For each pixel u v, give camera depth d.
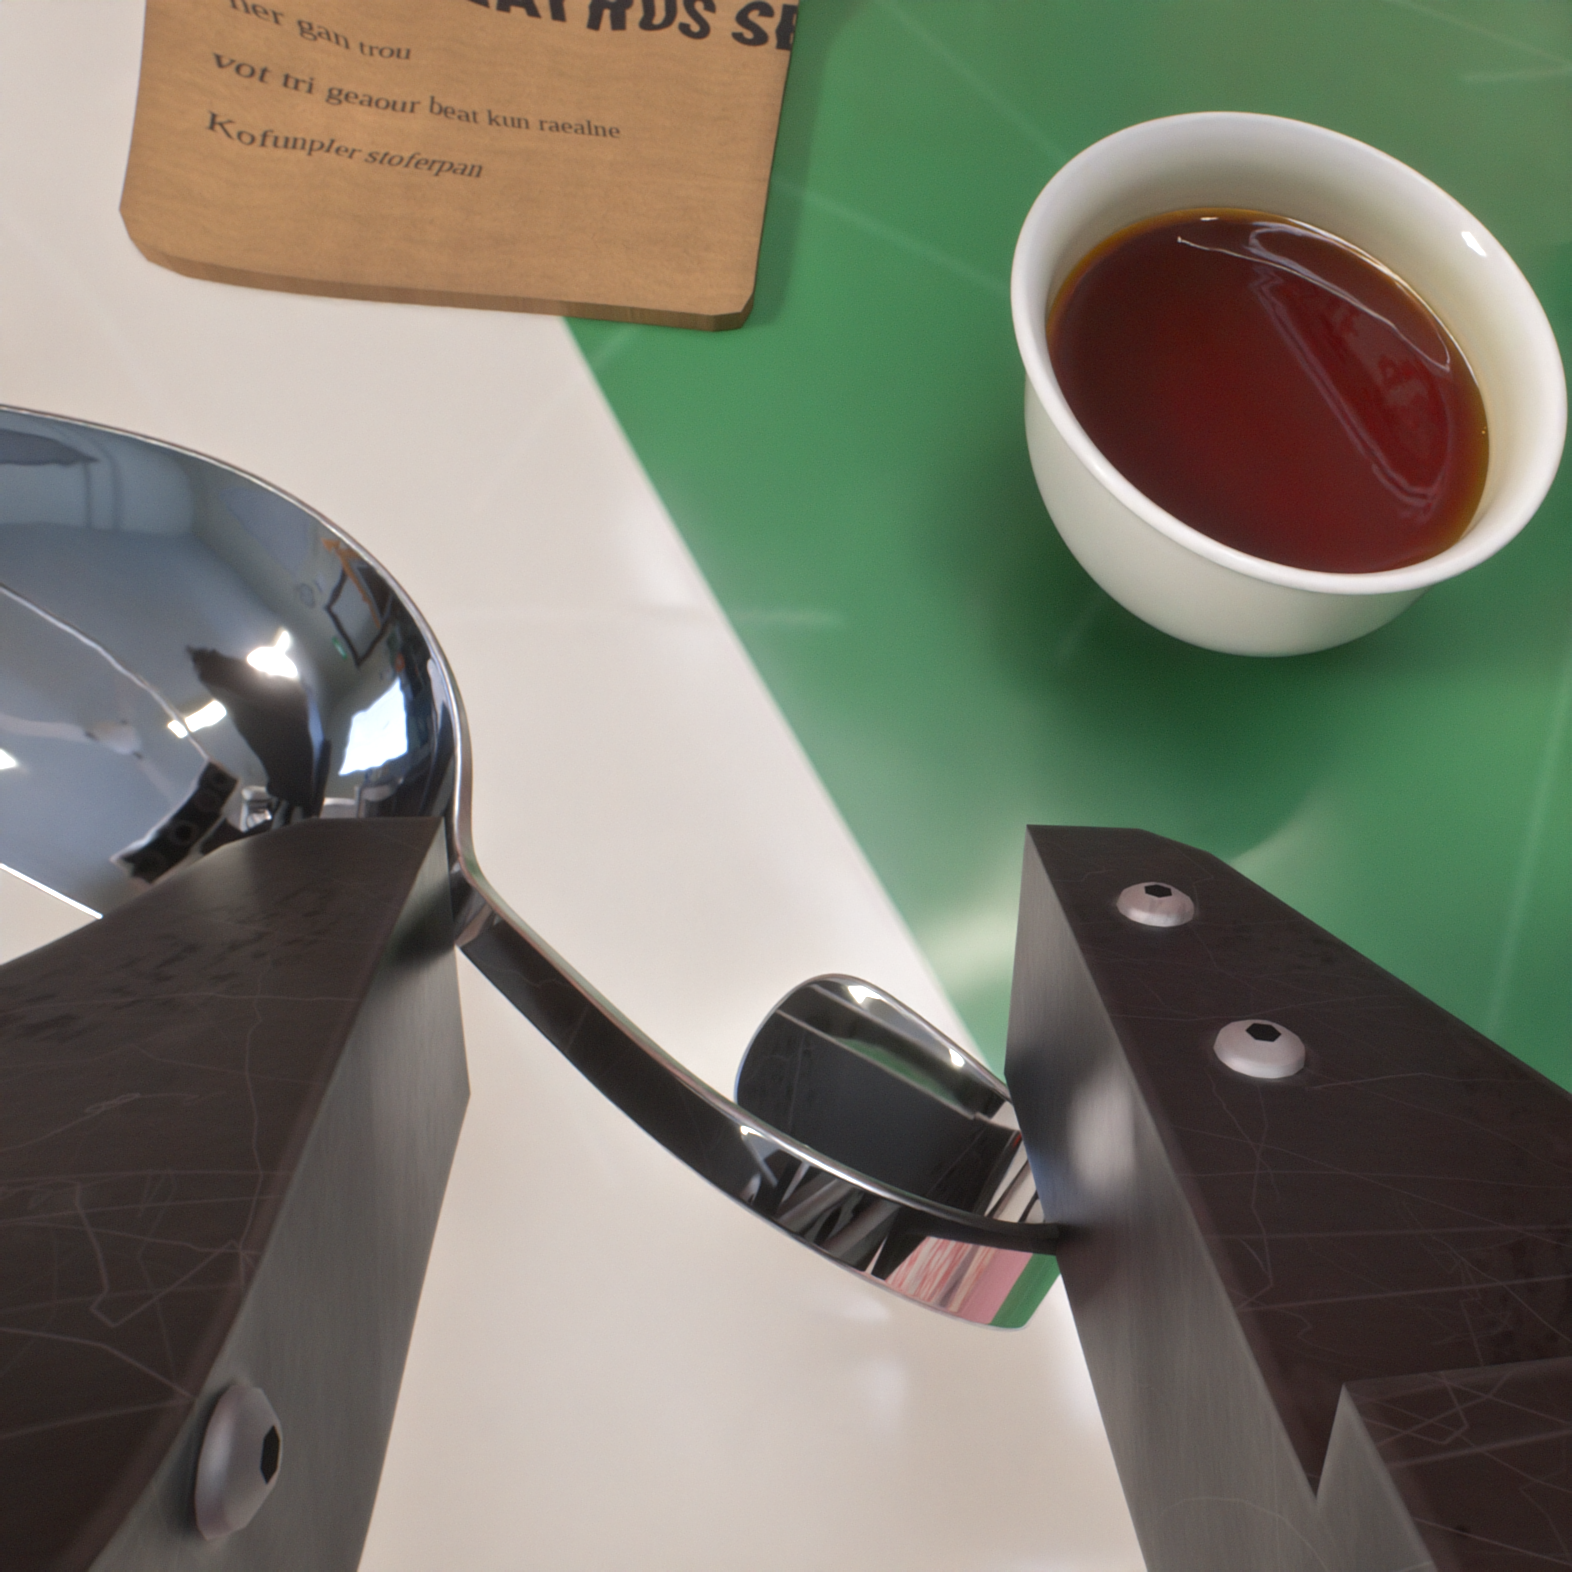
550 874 0.188
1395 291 0.215
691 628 0.205
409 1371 0.163
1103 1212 0.092
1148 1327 0.081
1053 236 0.185
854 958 0.196
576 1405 0.167
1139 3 0.277
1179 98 0.270
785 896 0.196
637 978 0.187
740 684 0.204
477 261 0.210
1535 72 0.306
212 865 0.090
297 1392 0.063
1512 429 0.203
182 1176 0.063
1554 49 0.311
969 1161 0.130
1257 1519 0.064
